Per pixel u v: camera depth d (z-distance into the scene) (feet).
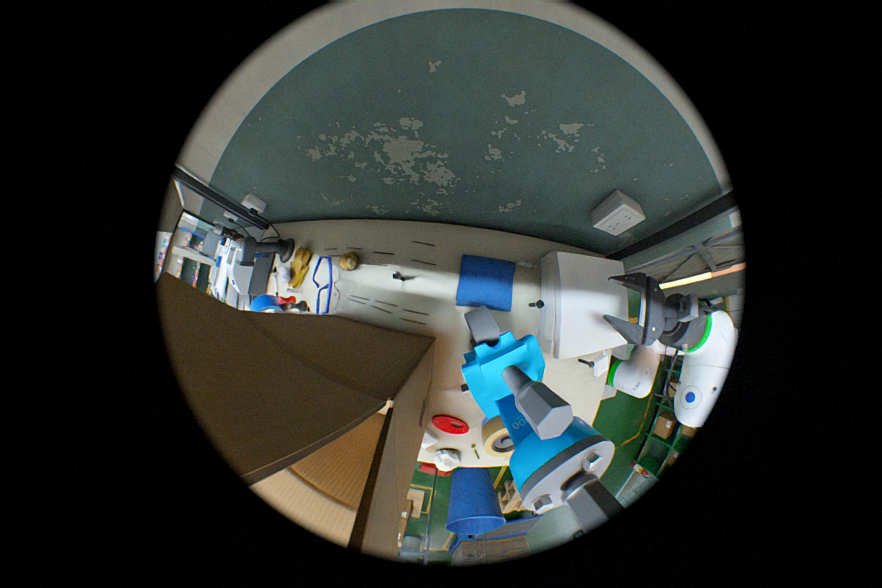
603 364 0.821
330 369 0.278
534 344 0.413
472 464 0.678
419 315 1.054
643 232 0.630
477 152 0.587
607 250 1.083
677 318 0.218
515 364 0.361
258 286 0.992
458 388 0.910
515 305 1.051
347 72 0.185
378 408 0.196
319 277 1.149
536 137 0.433
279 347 0.244
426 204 1.061
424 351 0.646
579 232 0.985
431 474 2.206
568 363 0.904
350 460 0.319
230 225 1.449
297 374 0.172
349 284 1.124
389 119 0.431
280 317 0.471
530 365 0.357
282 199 0.918
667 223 0.405
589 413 0.724
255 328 0.243
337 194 0.955
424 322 1.041
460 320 1.039
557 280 0.853
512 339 0.439
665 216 0.379
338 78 0.195
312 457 0.223
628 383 0.781
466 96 0.330
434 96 0.338
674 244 0.489
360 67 0.182
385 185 0.877
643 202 0.429
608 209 0.565
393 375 0.356
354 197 1.005
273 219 1.336
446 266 1.140
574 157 0.448
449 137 0.525
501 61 0.179
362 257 1.181
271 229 1.386
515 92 0.277
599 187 0.530
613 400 2.459
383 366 0.400
